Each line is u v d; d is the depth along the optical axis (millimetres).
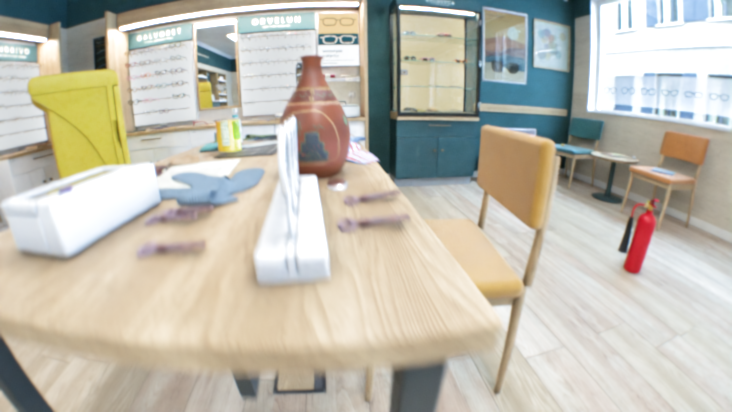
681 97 1887
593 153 2550
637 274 1283
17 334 144
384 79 3059
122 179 324
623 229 1850
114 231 309
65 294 181
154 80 2732
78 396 659
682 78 1838
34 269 207
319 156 513
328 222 344
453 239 891
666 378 646
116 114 1881
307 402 801
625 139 2546
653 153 2198
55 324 147
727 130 1377
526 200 644
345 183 486
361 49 2764
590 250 1611
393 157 3100
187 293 205
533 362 885
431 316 185
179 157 841
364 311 193
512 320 704
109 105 1811
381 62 3003
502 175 779
